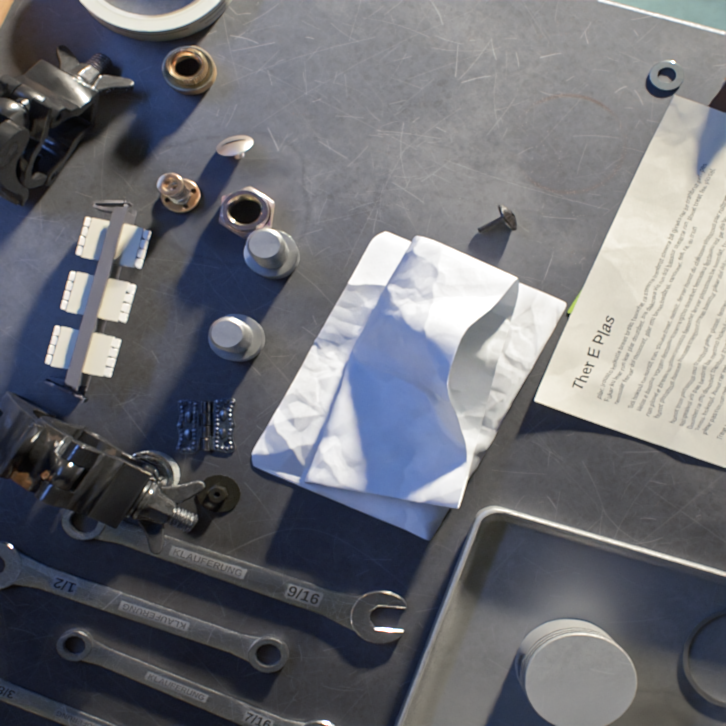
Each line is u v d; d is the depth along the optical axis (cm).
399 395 79.7
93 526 80.7
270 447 80.6
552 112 81.6
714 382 80.6
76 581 80.1
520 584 80.2
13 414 75.5
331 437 79.1
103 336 78.5
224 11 81.9
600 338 80.9
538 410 80.9
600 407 80.7
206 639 79.8
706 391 80.6
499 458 80.8
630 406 80.8
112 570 80.6
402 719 78.0
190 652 80.4
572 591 80.2
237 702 79.8
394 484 78.5
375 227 81.3
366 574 80.5
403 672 80.3
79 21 81.9
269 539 80.6
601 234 81.3
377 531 80.6
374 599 79.9
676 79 81.4
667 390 80.8
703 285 81.0
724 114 80.5
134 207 81.4
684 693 79.9
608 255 81.1
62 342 78.5
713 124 80.6
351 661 80.4
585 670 74.9
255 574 80.0
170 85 80.5
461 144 81.5
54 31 81.9
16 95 74.3
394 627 80.4
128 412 81.0
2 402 78.3
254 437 80.9
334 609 79.9
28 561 80.1
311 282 81.2
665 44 81.7
